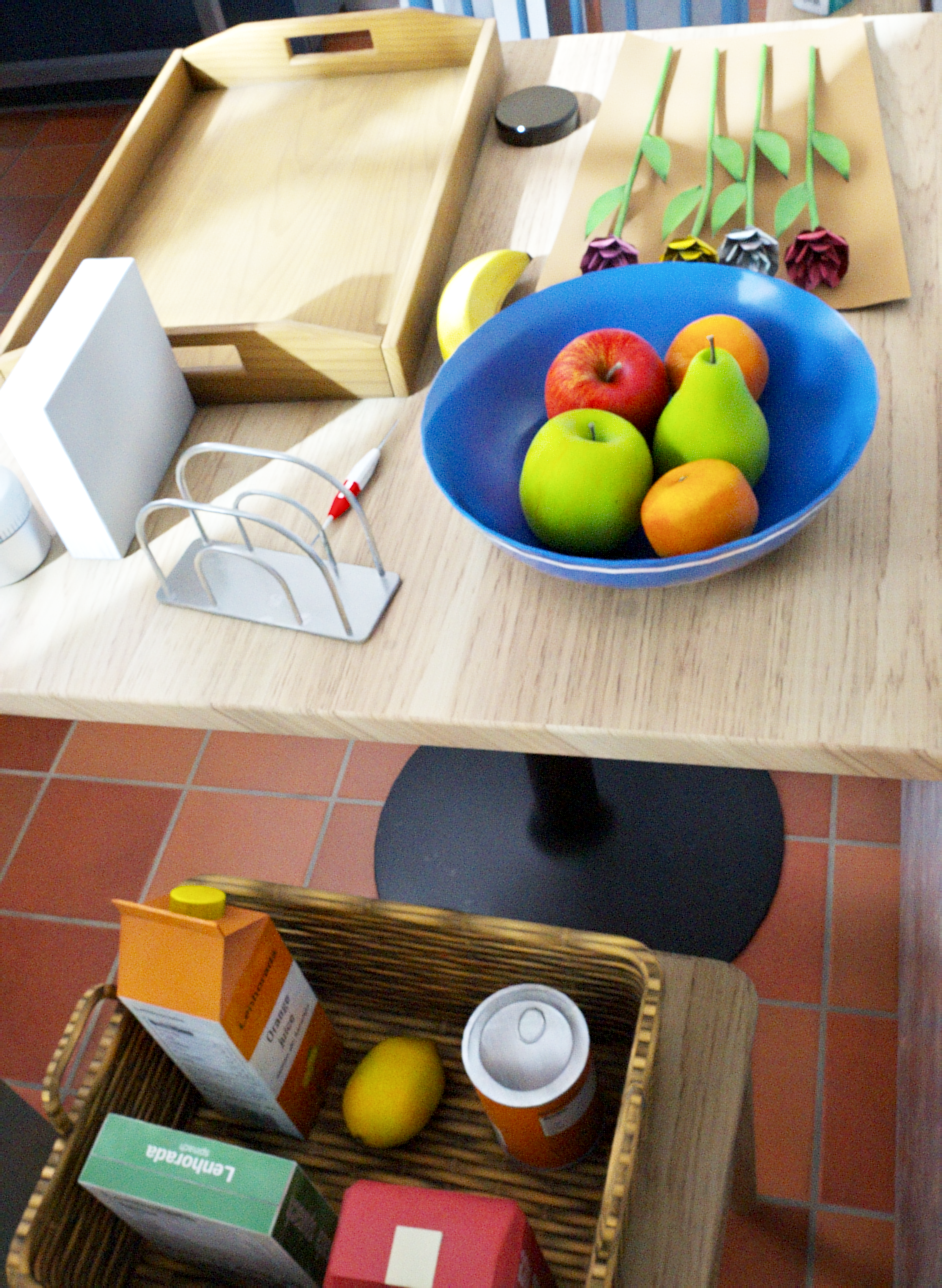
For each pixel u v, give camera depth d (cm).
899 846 145.9
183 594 81.2
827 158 97.6
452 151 101.9
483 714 71.9
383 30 116.8
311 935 88.4
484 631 75.7
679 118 107.6
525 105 110.2
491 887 149.2
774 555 75.8
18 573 84.4
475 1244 66.2
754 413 73.7
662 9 232.1
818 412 78.0
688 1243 80.2
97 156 281.5
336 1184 85.4
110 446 82.4
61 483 79.8
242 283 101.5
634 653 72.8
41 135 292.5
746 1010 89.1
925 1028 100.3
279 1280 78.2
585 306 84.0
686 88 110.6
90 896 159.4
